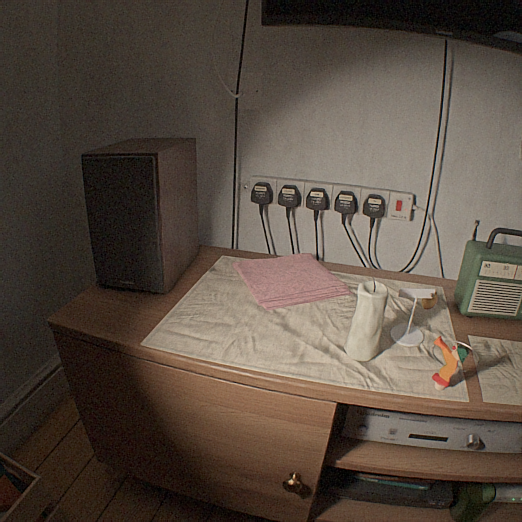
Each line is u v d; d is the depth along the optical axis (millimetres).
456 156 752
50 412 1097
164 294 734
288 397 528
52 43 908
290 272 804
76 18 878
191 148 778
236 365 548
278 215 939
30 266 1006
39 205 1010
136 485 892
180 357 563
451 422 555
